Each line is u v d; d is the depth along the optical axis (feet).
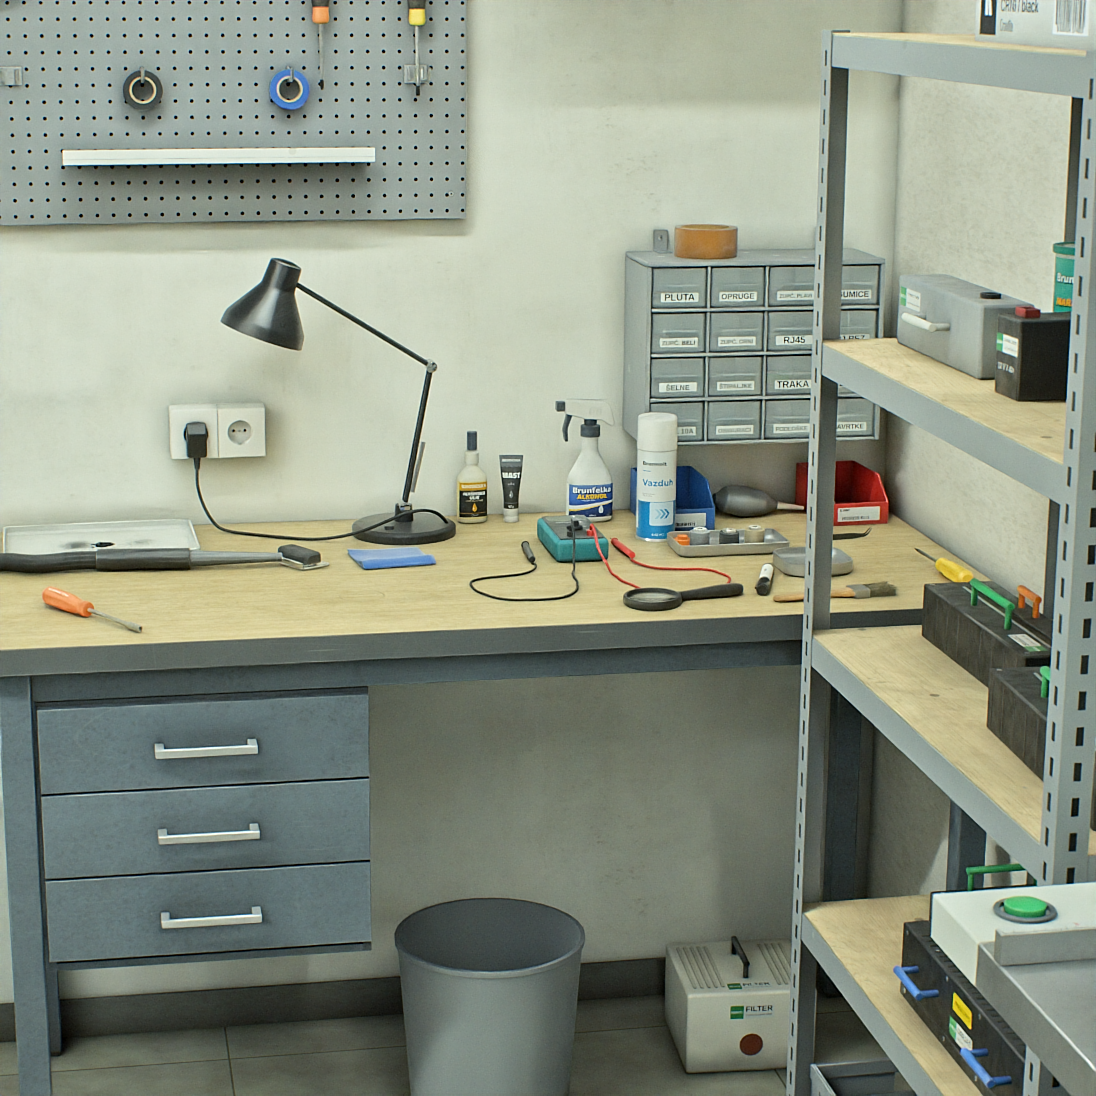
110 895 10.749
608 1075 12.799
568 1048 11.950
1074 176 10.347
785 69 12.703
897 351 9.979
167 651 10.432
